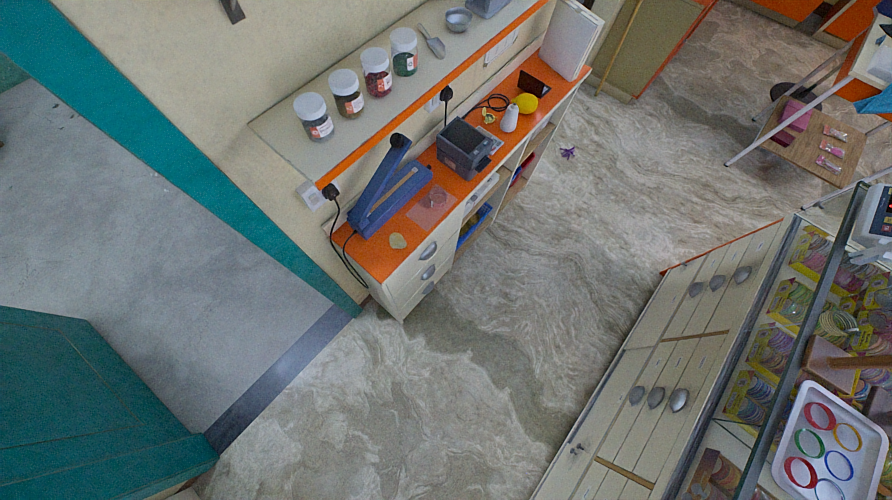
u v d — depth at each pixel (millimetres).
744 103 2488
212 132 518
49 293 1793
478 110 1203
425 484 1480
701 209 2101
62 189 2061
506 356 1711
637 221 2056
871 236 898
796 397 756
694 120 2408
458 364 1690
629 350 1606
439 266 1531
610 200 2115
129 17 362
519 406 1617
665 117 2415
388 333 1746
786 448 731
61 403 1173
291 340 1721
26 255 1879
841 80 1613
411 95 586
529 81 1177
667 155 2272
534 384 1659
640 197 2129
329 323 1761
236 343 1709
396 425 1572
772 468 697
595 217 2062
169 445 1329
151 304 1781
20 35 303
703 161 2257
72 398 1227
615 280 1895
